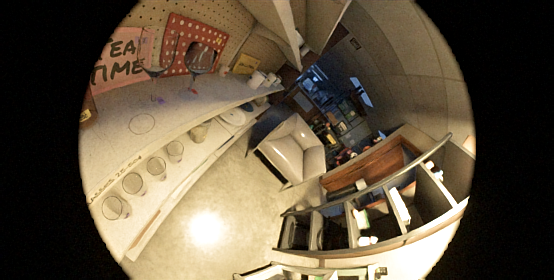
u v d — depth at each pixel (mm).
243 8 209
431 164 305
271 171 1521
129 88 104
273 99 1519
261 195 1174
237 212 872
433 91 414
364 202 2515
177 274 247
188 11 107
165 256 279
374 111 2616
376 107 2311
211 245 546
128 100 101
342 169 2100
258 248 757
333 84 5241
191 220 567
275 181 1460
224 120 718
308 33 717
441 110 397
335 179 2208
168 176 324
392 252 472
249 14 252
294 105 4128
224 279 408
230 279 431
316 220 864
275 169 1604
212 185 859
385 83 1285
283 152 1148
